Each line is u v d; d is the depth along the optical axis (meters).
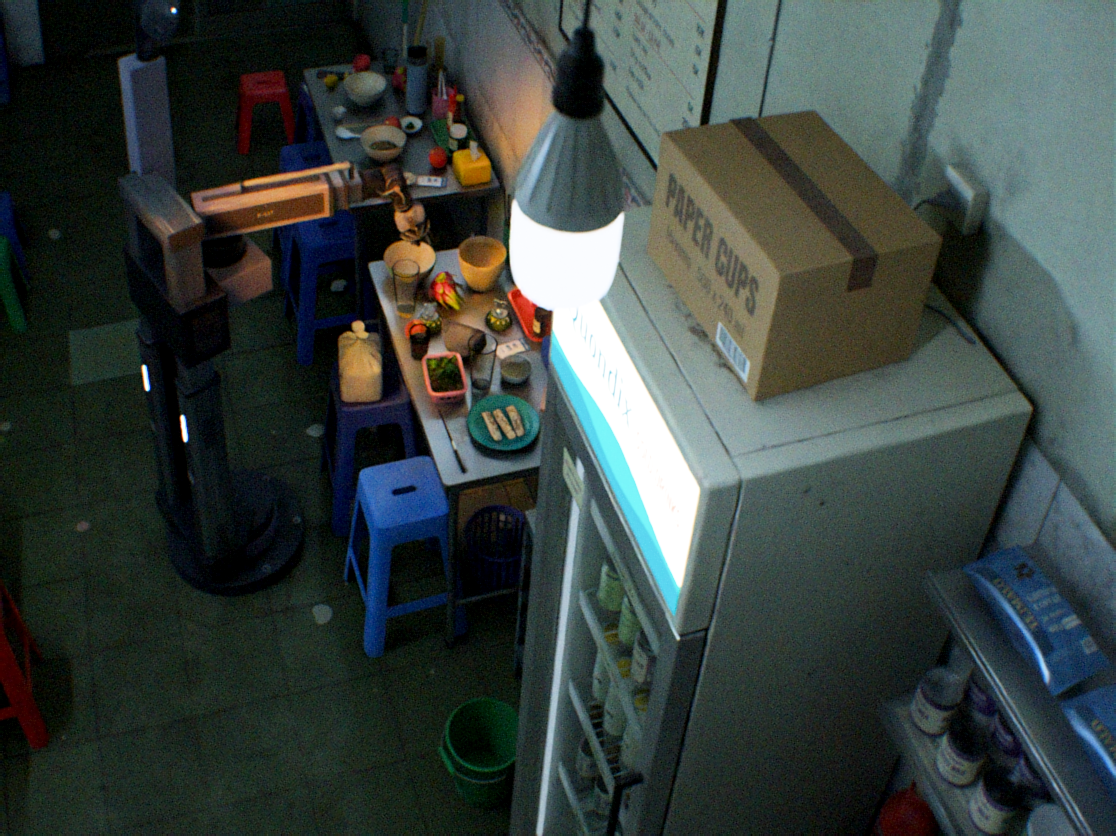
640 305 1.891
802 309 1.688
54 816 3.208
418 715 3.611
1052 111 1.736
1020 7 1.762
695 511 1.677
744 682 1.952
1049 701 1.689
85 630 3.668
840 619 1.953
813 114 1.962
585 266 1.046
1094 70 1.635
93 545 3.911
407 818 3.364
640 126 3.183
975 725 1.908
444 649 3.793
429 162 4.474
